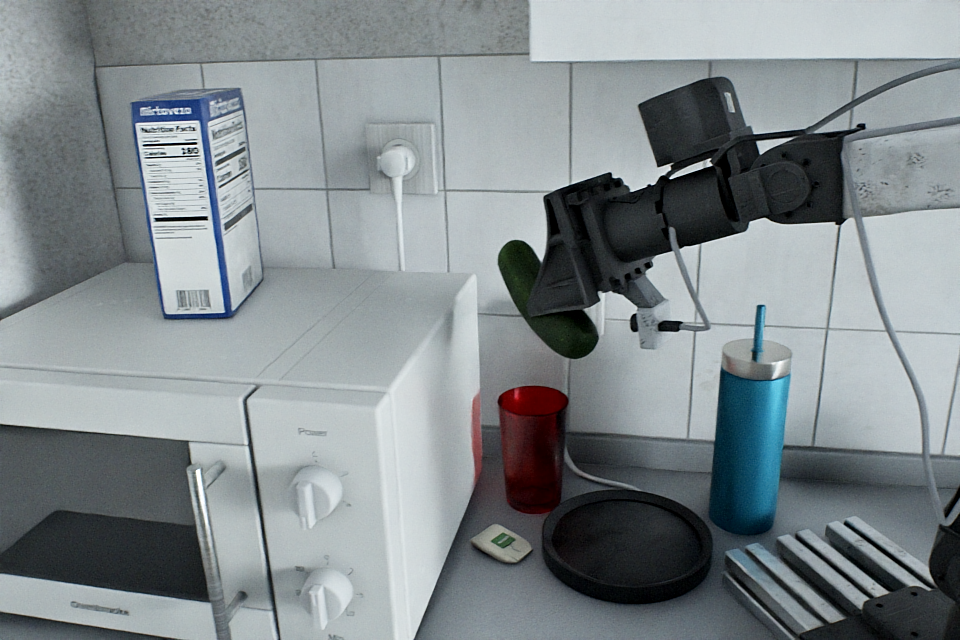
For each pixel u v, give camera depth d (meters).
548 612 0.804
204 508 0.643
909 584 0.760
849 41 0.564
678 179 0.655
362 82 0.969
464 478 0.936
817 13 0.562
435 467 0.803
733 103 0.627
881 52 0.562
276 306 0.858
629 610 0.802
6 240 0.907
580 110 0.929
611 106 0.921
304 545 0.688
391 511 0.671
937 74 0.842
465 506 0.947
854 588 0.759
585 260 0.700
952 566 0.588
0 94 0.886
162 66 1.012
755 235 0.936
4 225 0.903
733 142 0.606
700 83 0.615
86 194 1.036
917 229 0.898
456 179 0.985
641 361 1.015
